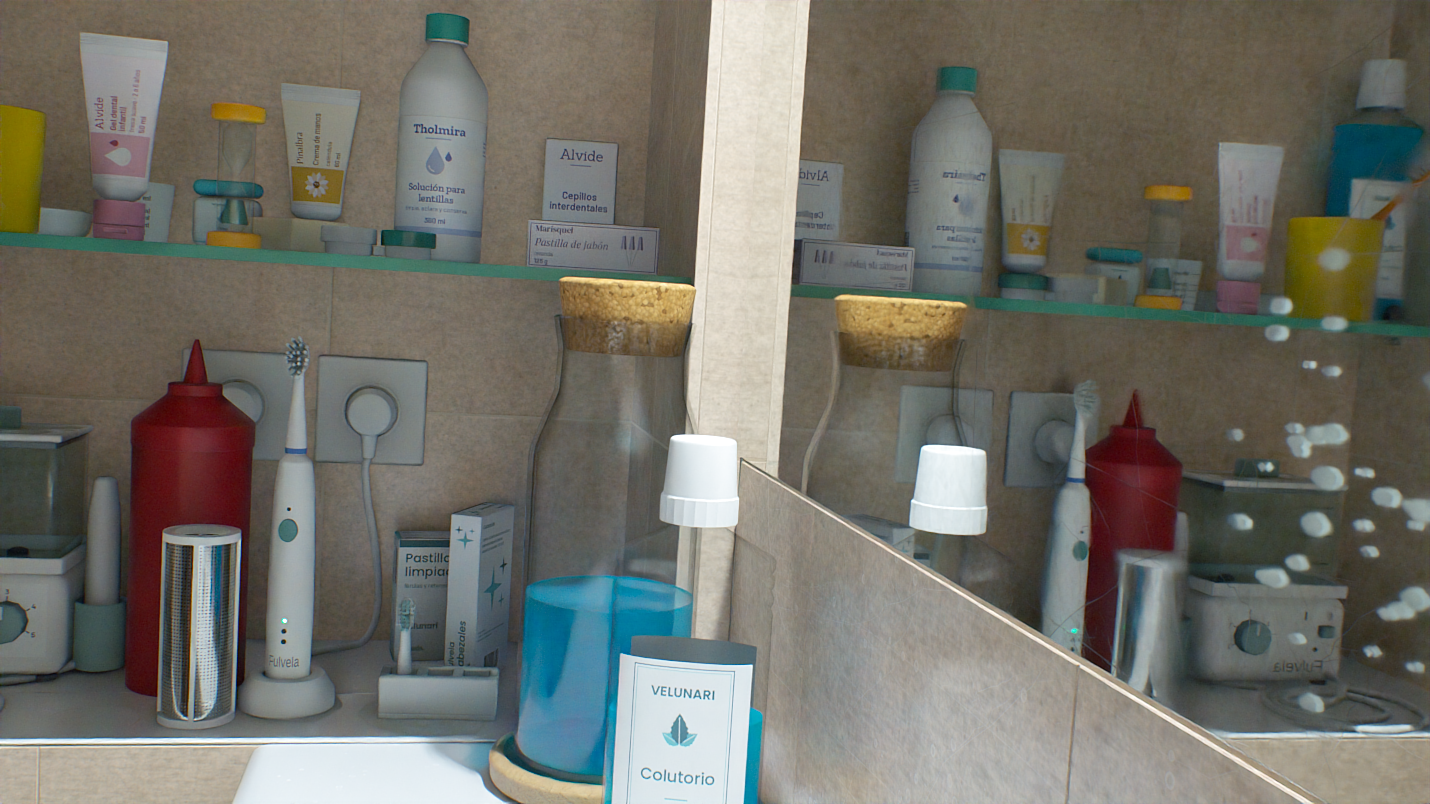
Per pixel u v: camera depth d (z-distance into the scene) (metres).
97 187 0.831
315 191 0.997
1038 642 0.445
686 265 0.898
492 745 0.864
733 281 0.872
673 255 0.949
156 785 0.829
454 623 0.974
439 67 0.949
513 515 1.023
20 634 0.903
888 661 0.588
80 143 1.009
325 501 1.069
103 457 1.033
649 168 1.078
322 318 1.056
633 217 1.097
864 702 0.617
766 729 0.788
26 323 1.013
